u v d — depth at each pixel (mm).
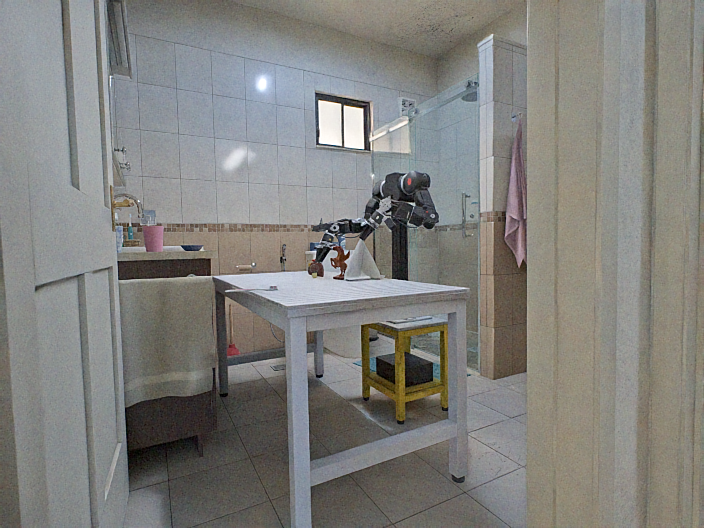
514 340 2485
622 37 767
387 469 1474
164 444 1699
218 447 1662
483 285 2446
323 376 2543
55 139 719
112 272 1218
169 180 2838
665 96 805
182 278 1457
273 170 3207
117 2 1495
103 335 1093
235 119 3047
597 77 730
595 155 740
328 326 1104
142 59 2729
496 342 2406
